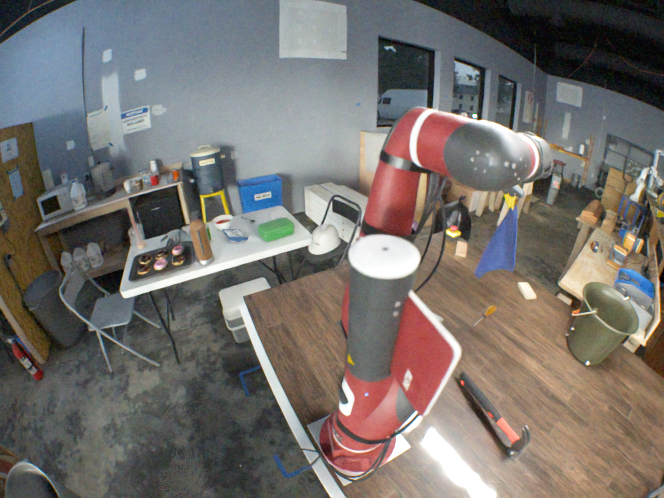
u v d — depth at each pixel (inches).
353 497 18.33
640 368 22.11
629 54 107.47
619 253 46.99
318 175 145.97
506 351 33.12
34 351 44.27
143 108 85.61
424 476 19.75
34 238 59.23
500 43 169.47
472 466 19.72
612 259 47.34
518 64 193.56
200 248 52.89
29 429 24.80
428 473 19.99
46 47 41.39
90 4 44.87
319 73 119.10
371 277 11.16
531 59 202.05
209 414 51.17
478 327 37.91
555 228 136.49
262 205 123.25
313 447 23.51
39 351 46.26
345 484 19.45
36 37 33.96
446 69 155.47
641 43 73.41
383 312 12.01
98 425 39.22
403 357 13.19
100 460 31.07
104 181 77.44
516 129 234.56
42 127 58.59
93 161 80.32
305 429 25.34
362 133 144.74
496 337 35.71
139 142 91.20
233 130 112.22
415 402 12.60
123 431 40.77
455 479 18.80
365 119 144.43
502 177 12.50
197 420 49.15
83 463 27.73
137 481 30.81
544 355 31.10
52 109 58.70
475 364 31.99
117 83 73.60
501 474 17.92
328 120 133.92
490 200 152.61
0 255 35.72
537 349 32.35
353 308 12.94
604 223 67.39
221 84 99.32
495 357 32.51
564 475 14.61
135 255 57.87
